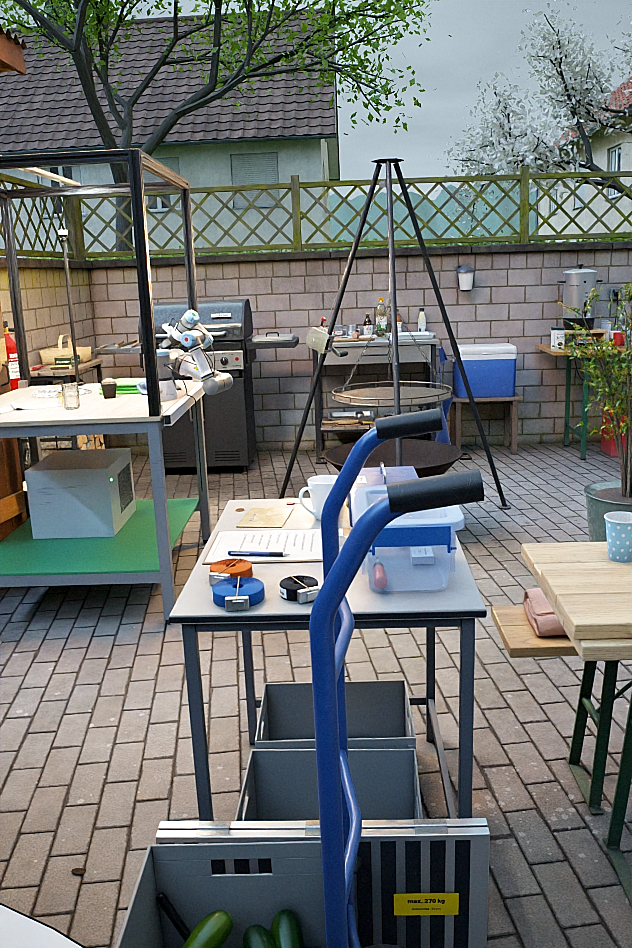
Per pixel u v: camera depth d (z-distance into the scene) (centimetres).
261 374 623.6
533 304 604.1
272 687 229.9
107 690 273.9
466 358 578.5
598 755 201.3
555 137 879.6
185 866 132.2
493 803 208.1
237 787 219.0
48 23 1208.8
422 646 298.0
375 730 232.8
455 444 593.8
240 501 223.0
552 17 908.1
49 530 361.5
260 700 235.6
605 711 199.2
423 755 230.5
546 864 185.4
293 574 167.6
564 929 166.8
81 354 492.0
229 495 512.7
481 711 253.0
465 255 597.3
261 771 198.7
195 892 133.5
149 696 269.0
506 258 596.8
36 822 206.5
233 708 259.7
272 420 632.0
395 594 155.2
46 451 472.9
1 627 327.0
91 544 352.4
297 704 231.1
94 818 207.7
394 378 368.0
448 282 602.4
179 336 350.3
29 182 522.0
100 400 349.0
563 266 596.7
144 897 125.7
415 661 286.6
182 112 1365.5
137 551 341.2
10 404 336.7
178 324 347.6
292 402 628.0
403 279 602.9
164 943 136.2
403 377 620.6
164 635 315.9
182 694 269.9
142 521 383.2
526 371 616.4
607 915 169.4
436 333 611.8
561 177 591.3
